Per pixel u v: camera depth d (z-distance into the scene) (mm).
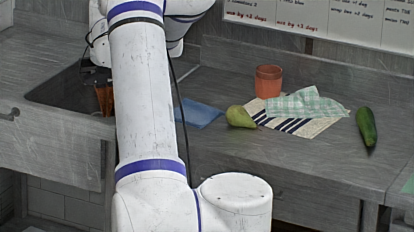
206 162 3351
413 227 3155
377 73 3595
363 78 3621
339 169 3215
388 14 3521
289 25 3672
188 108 3520
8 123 3575
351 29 3589
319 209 3248
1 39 4000
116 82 2768
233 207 2578
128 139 2687
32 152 3575
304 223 3284
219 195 2607
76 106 3889
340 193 3167
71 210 4325
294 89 3699
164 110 2723
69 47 3970
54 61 3855
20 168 3617
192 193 2632
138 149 2665
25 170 3612
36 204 4387
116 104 2753
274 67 3619
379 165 3245
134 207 2583
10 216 4400
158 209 2586
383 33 3549
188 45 3847
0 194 4305
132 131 2688
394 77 3576
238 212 2581
